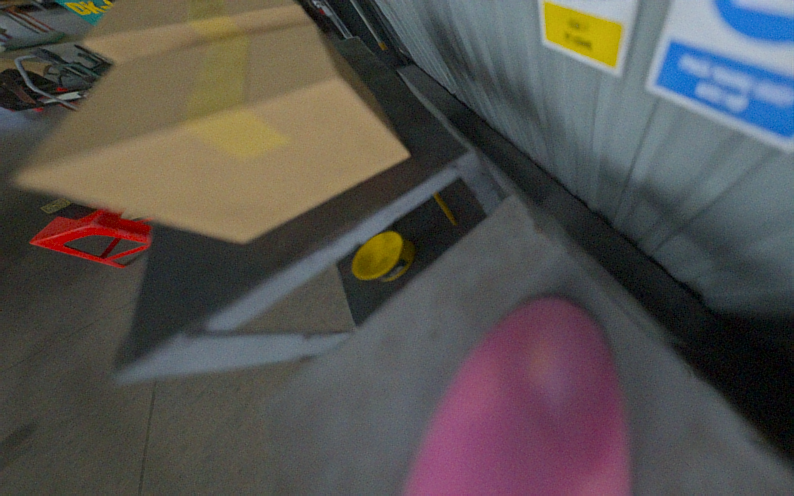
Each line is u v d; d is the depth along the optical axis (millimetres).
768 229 347
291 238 322
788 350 509
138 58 329
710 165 354
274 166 297
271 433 226
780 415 524
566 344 197
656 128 378
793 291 398
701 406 242
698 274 587
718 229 437
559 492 130
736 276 496
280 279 298
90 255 1578
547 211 871
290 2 465
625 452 176
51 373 1322
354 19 1365
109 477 1085
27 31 4801
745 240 395
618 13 303
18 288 1610
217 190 271
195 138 239
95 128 226
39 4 5889
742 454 221
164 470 1100
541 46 491
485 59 701
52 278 1655
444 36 879
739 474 213
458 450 142
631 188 555
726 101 271
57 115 2921
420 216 710
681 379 256
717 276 554
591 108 492
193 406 1241
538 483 129
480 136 1155
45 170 192
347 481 208
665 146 398
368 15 1403
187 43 386
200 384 1298
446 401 182
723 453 221
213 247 312
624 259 754
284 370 1341
